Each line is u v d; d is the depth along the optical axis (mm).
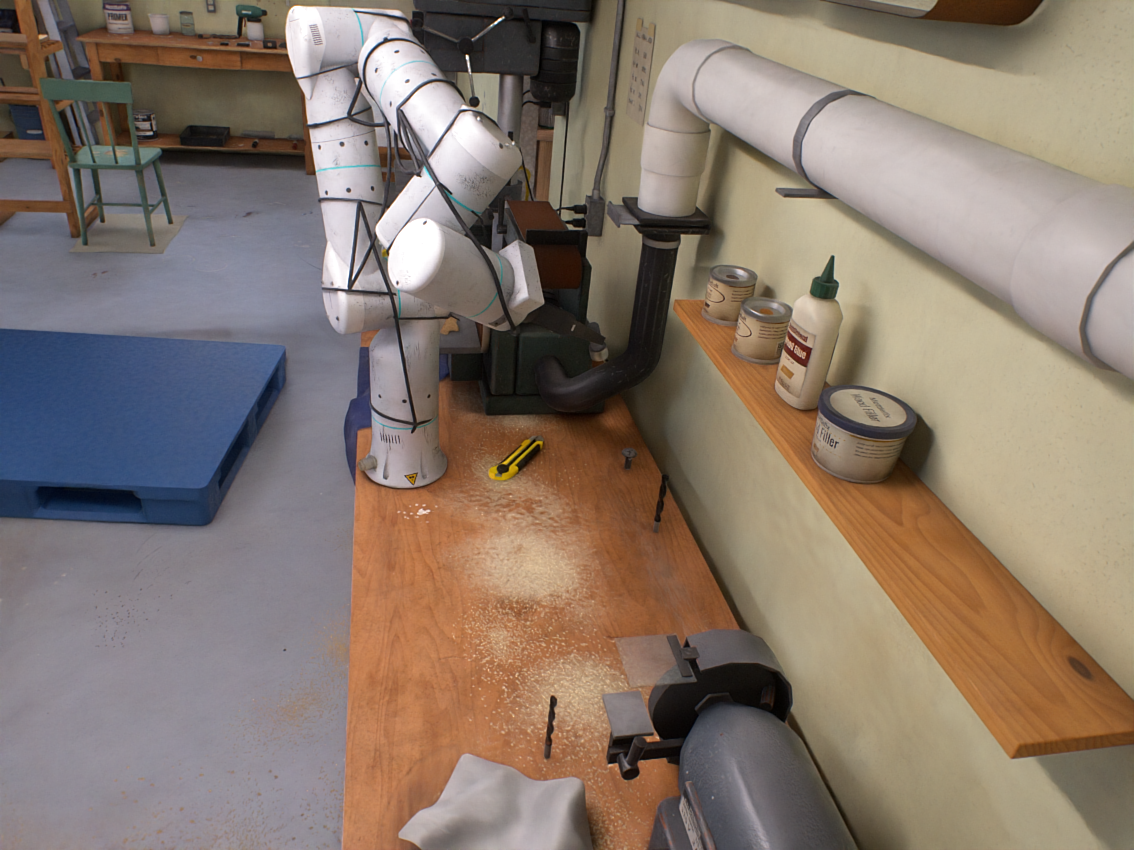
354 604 1270
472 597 1304
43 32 5433
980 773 854
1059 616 748
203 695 2057
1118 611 687
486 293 1079
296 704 2056
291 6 6040
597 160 2311
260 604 2339
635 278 1987
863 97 858
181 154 6332
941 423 900
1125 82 668
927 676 935
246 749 1936
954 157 676
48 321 3742
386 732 1076
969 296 852
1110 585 694
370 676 1153
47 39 4426
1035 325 595
